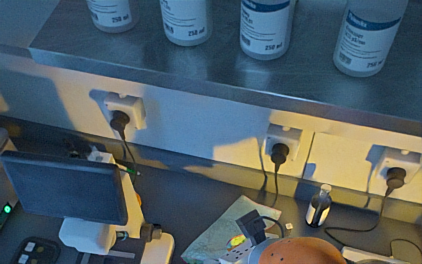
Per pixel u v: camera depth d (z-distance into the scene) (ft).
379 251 3.621
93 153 3.800
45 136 4.030
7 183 3.620
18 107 3.818
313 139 3.224
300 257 2.264
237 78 1.913
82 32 2.050
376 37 1.713
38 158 2.067
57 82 3.389
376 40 1.725
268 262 2.484
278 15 1.754
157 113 3.405
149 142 3.770
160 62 1.960
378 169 3.081
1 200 3.608
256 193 3.879
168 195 3.879
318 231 3.708
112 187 2.103
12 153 2.085
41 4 2.765
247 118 3.056
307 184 3.632
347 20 1.726
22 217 3.795
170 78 1.949
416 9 2.098
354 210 3.787
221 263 3.042
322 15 2.086
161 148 3.802
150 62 1.960
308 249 2.264
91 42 2.020
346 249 3.358
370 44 1.742
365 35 1.712
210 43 2.010
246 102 1.958
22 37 3.062
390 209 3.638
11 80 3.514
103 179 2.071
